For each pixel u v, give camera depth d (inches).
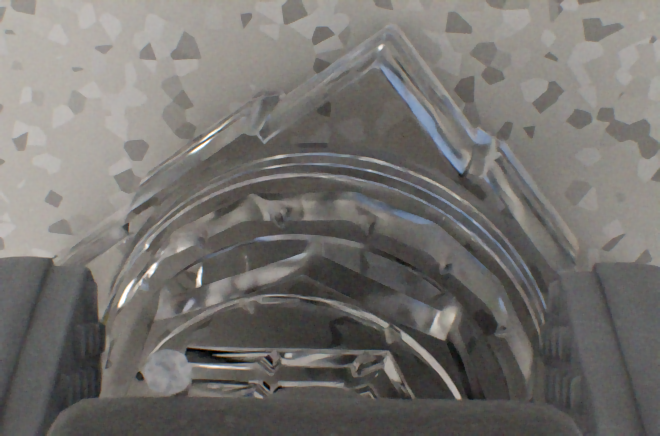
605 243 7.61
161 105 7.67
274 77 7.56
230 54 7.55
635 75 7.34
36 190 7.88
